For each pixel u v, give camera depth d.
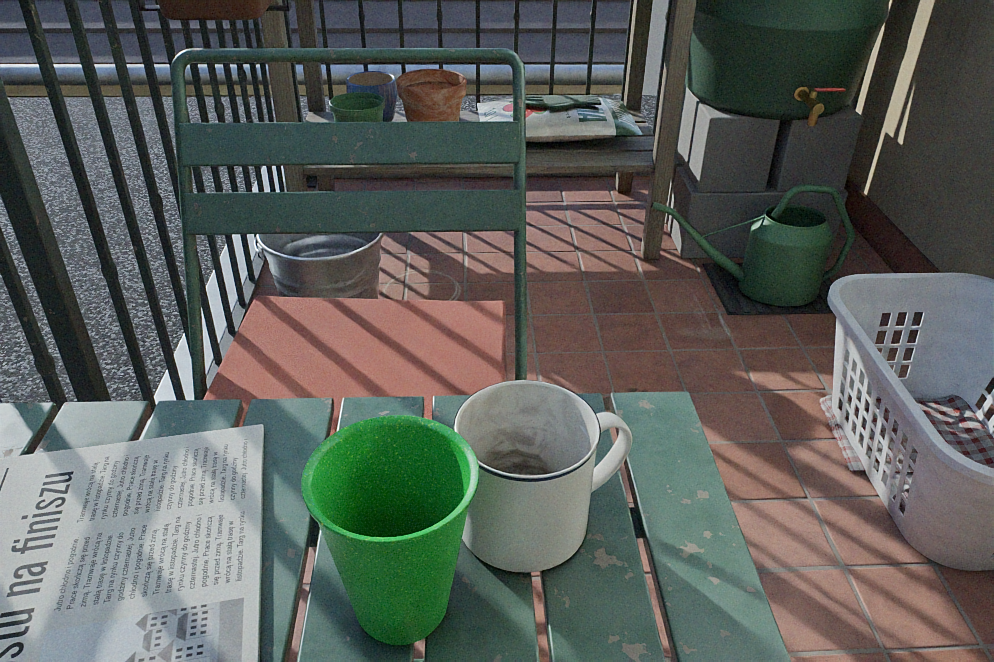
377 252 1.785
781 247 1.924
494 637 0.434
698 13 1.938
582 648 0.429
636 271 2.154
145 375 1.234
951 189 1.926
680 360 1.831
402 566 0.372
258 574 0.457
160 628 0.427
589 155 2.108
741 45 1.881
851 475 1.538
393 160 0.959
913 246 2.079
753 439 1.619
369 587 0.386
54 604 0.438
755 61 1.885
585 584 0.463
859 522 1.442
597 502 0.515
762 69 1.890
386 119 2.226
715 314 1.988
